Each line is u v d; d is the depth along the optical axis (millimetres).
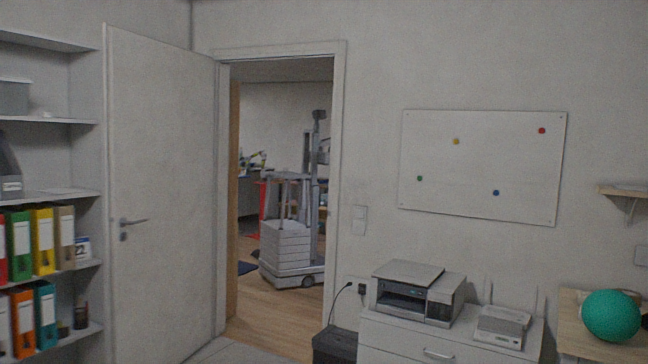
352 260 2659
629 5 1893
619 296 1483
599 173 2002
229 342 3227
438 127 2327
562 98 2048
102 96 2255
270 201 8048
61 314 2465
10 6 2111
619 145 1956
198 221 2961
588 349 1456
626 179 1954
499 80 2173
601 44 1955
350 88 2567
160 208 2575
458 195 2307
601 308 1479
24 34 1906
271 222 4573
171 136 2618
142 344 2517
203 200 2999
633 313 1449
